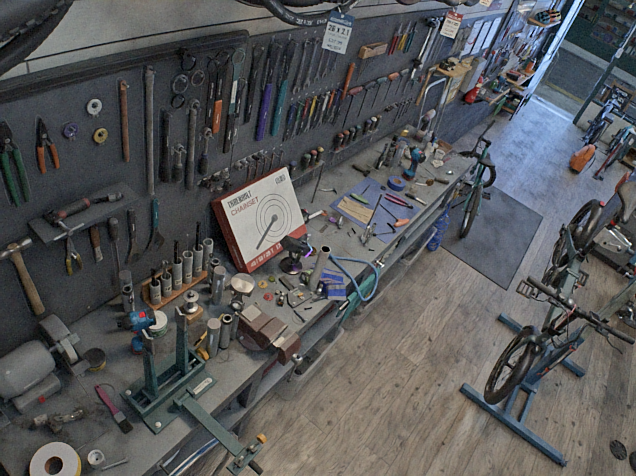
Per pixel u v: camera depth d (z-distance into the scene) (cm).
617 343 341.5
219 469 170.2
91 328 146.3
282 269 188.4
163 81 117.2
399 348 286.5
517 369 218.9
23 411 117.8
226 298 170.9
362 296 207.8
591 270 409.8
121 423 125.4
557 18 513.0
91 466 114.8
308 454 221.3
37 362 116.1
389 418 247.5
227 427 178.7
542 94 803.2
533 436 251.9
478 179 389.7
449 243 382.0
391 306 312.0
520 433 254.7
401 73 249.3
